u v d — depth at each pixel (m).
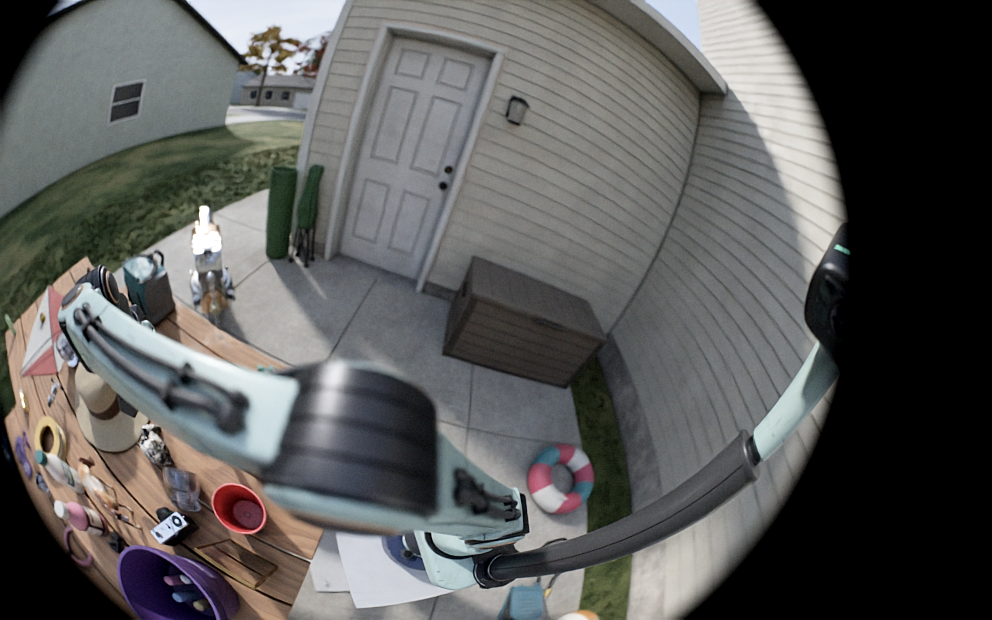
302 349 1.638
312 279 2.259
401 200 2.331
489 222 2.118
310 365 0.123
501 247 2.187
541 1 1.112
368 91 1.820
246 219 2.783
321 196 2.295
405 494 0.063
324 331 1.826
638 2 0.532
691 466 0.578
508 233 2.122
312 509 0.056
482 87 1.749
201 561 0.146
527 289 1.896
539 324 1.677
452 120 1.931
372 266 2.669
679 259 1.487
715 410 0.628
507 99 1.645
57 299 0.334
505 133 1.776
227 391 0.080
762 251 0.476
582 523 0.851
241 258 2.192
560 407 1.721
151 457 0.260
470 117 1.888
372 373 0.096
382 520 0.057
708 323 0.995
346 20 1.504
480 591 0.529
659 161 1.469
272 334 1.652
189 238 2.168
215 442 0.066
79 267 0.521
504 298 1.695
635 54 1.068
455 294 2.490
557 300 1.893
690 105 1.040
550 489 1.005
